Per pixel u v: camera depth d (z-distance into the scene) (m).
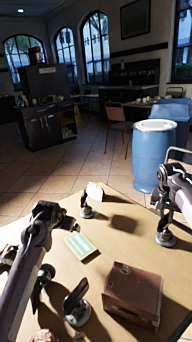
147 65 4.270
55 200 2.325
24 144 4.102
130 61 4.638
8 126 6.293
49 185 2.656
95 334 0.513
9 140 4.827
